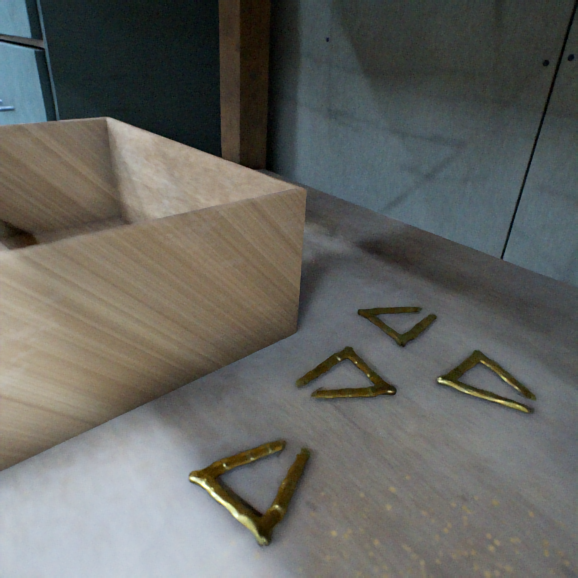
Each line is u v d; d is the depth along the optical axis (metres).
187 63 1.009
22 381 0.305
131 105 0.970
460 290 0.579
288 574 0.269
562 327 0.515
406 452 0.351
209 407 0.383
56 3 0.821
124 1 0.886
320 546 0.284
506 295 0.573
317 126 0.941
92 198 0.687
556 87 0.601
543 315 0.535
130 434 0.354
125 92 0.952
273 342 0.462
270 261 0.415
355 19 0.804
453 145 0.730
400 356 0.455
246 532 0.290
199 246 0.357
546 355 0.468
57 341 0.311
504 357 0.461
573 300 0.570
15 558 0.270
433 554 0.283
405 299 0.553
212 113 1.092
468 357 0.459
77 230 0.665
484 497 0.320
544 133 0.626
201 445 0.348
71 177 0.657
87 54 0.882
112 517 0.295
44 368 0.312
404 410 0.390
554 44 0.590
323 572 0.271
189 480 0.316
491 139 0.682
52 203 0.653
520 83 0.632
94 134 0.655
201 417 0.373
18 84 0.986
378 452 0.350
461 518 0.305
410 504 0.313
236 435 0.358
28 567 0.266
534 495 0.323
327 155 0.942
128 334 0.346
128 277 0.327
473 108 0.690
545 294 0.580
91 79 0.903
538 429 0.378
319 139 0.947
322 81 0.899
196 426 0.364
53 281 0.293
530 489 0.327
